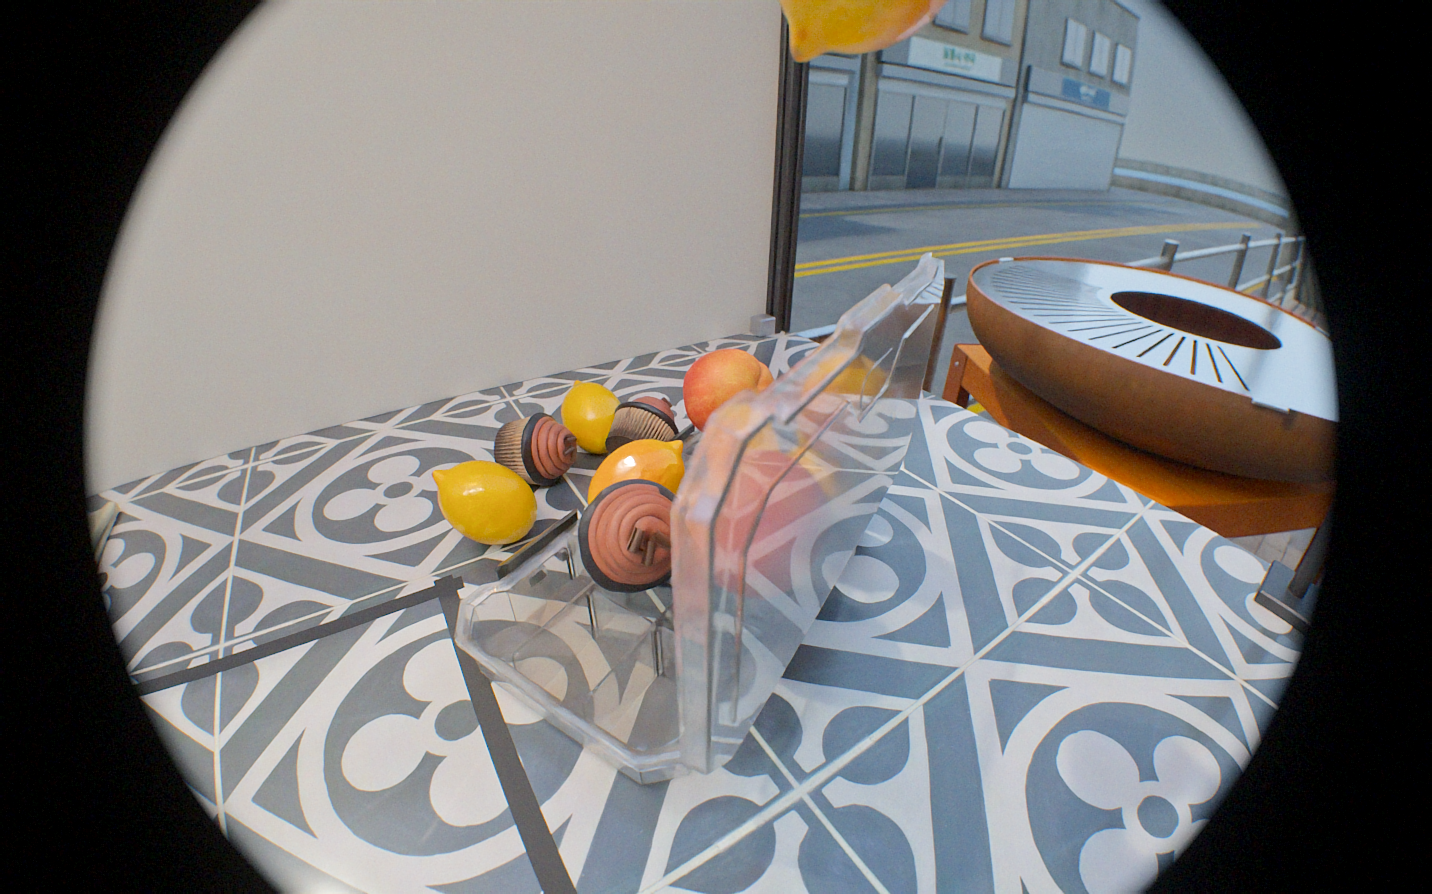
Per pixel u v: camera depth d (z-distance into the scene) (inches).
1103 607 14.23
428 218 21.41
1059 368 28.20
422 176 20.59
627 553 10.99
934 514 17.95
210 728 10.44
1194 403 23.11
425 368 23.97
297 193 18.40
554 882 8.69
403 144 19.70
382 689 11.92
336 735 10.81
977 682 12.35
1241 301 38.07
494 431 22.48
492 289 24.12
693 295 30.11
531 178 22.94
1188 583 14.85
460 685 12.17
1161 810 9.23
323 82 17.26
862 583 15.22
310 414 21.98
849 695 12.15
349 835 9.01
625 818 9.76
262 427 21.05
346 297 20.94
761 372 18.48
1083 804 9.64
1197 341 28.53
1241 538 68.57
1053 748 10.78
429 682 12.18
